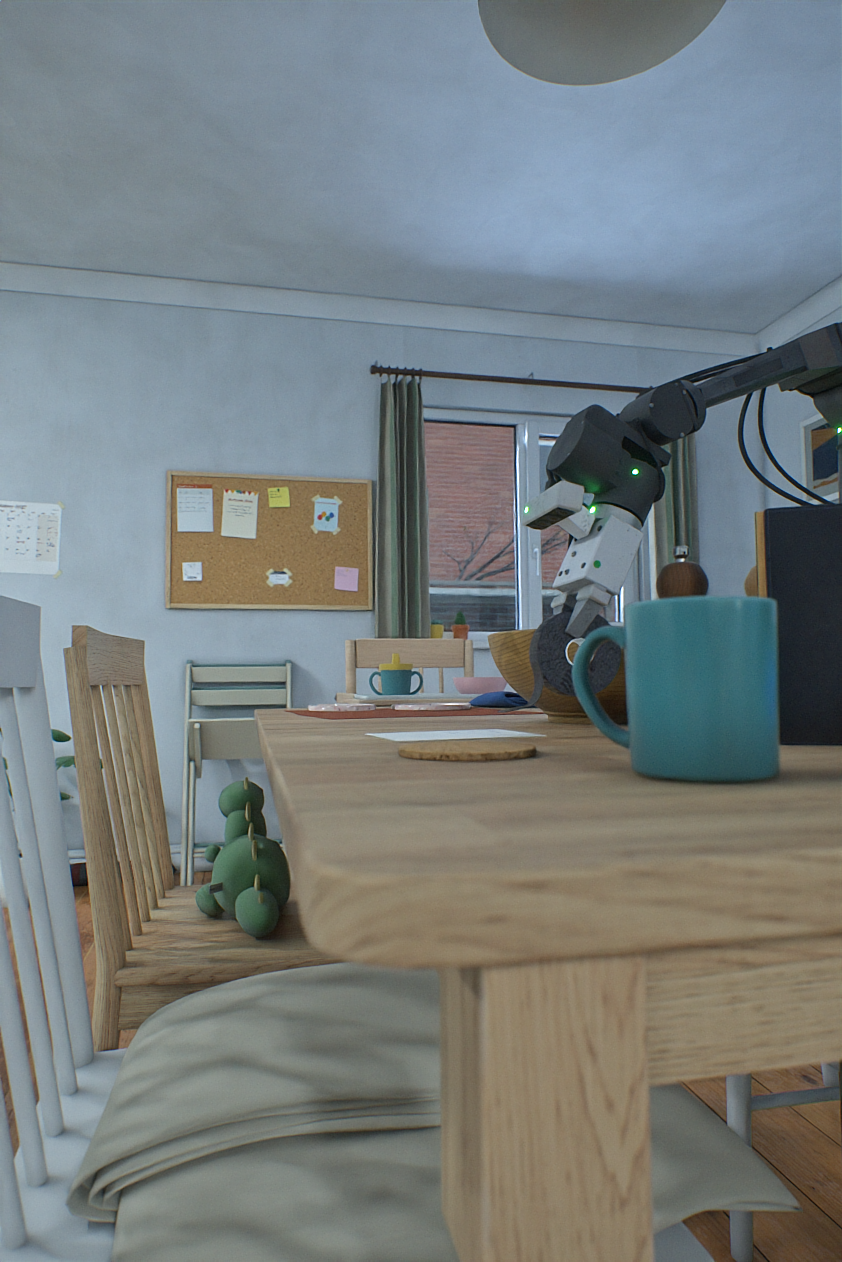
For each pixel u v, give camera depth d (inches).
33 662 28.51
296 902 48.87
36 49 85.03
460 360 146.93
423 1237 18.20
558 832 10.95
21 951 24.01
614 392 153.41
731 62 87.80
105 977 37.51
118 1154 20.34
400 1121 21.70
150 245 123.35
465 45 85.07
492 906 8.67
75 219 116.24
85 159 102.95
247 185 108.69
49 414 130.71
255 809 48.33
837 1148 52.63
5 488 128.54
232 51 85.56
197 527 134.22
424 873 8.71
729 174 107.36
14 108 93.71
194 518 134.34
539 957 8.78
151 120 95.94
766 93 92.52
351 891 8.74
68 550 130.04
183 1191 19.34
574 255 127.52
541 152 102.49
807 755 21.25
